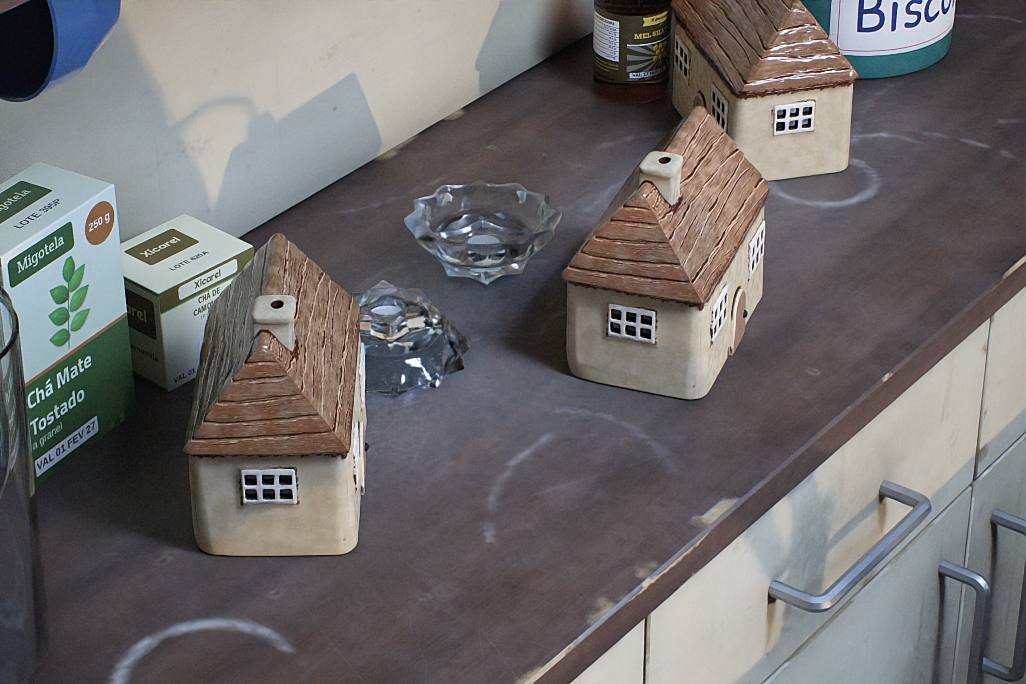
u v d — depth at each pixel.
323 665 1.276
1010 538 1.788
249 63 1.601
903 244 1.637
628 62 1.792
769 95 1.678
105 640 1.294
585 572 1.340
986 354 1.646
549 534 1.370
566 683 1.295
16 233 1.350
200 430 1.307
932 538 1.666
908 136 1.767
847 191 1.699
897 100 1.815
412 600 1.321
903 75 1.850
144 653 1.285
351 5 1.666
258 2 1.589
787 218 1.668
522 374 1.507
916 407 1.574
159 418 1.470
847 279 1.600
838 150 1.713
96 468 1.427
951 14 1.862
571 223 1.664
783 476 1.428
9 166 1.456
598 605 1.316
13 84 1.289
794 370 1.509
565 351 1.529
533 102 1.817
